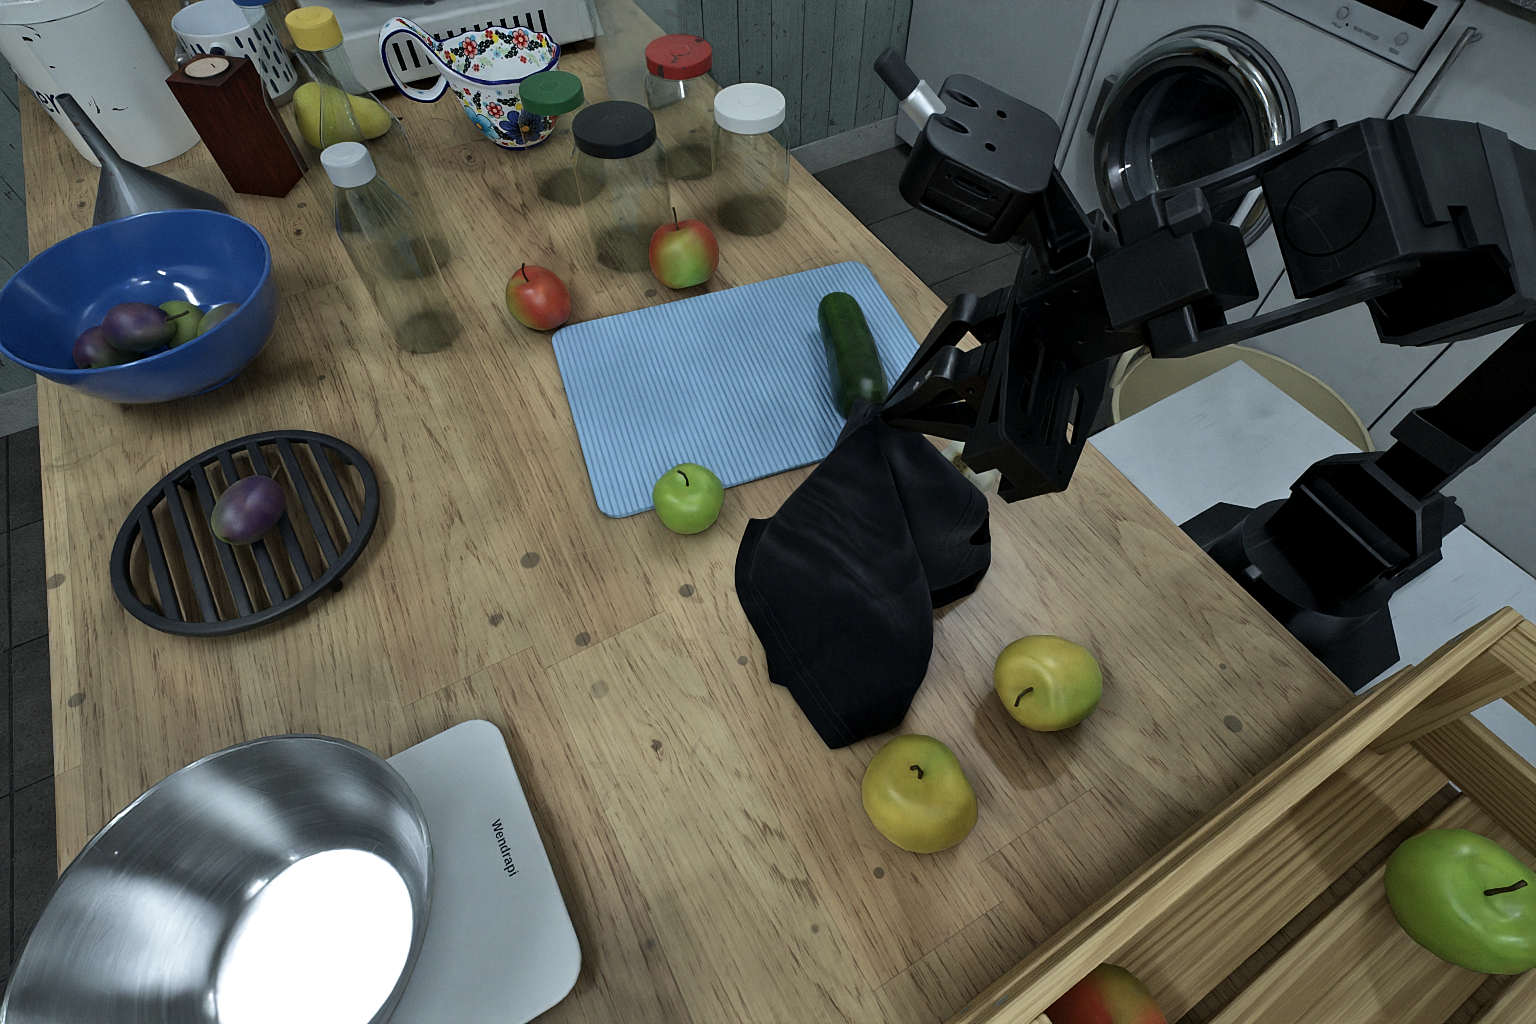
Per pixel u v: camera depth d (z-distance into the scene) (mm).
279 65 921
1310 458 863
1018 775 489
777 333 713
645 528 596
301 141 902
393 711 514
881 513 458
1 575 1566
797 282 754
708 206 833
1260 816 351
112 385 591
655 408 661
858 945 436
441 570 575
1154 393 1637
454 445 643
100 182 743
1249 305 1648
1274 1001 413
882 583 492
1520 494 1352
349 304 742
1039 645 478
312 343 712
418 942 345
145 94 834
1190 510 823
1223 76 1464
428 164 876
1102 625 549
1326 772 363
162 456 636
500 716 511
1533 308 268
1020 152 275
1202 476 849
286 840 436
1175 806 479
